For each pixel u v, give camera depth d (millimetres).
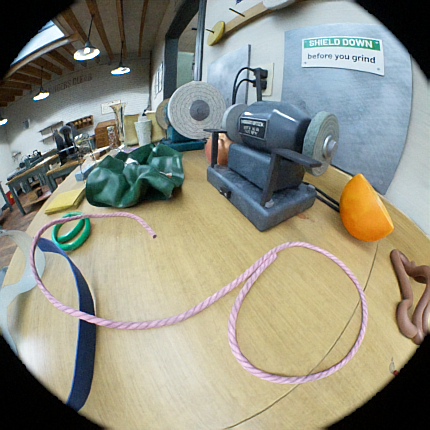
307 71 193
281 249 135
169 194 166
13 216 1055
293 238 150
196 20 1203
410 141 70
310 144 104
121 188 167
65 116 2105
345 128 184
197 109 285
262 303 92
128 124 499
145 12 644
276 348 61
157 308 85
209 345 66
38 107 1322
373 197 97
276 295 97
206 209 189
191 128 314
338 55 108
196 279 109
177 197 211
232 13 234
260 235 154
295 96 255
